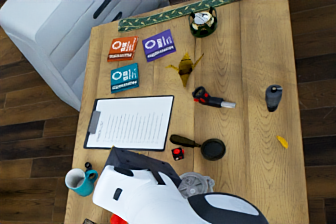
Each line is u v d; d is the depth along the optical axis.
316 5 1.885
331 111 1.676
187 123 1.188
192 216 0.432
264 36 1.156
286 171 0.988
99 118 1.374
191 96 1.215
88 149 1.355
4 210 2.497
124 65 1.408
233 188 1.044
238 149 1.075
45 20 1.635
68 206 1.312
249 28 1.192
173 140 1.165
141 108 1.294
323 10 1.857
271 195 0.986
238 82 1.147
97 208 1.248
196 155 1.135
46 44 1.716
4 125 2.802
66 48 1.807
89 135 1.372
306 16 1.893
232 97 1.140
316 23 1.853
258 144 1.050
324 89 1.725
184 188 0.989
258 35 1.168
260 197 0.999
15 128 2.727
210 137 1.132
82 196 1.288
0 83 3.010
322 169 1.614
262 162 1.028
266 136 1.047
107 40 1.500
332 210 1.542
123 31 1.467
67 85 1.977
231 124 1.112
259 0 1.209
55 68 1.841
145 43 1.379
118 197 0.524
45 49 1.730
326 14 1.842
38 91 2.741
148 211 0.452
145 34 1.409
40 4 1.696
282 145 1.016
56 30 1.704
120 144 1.286
